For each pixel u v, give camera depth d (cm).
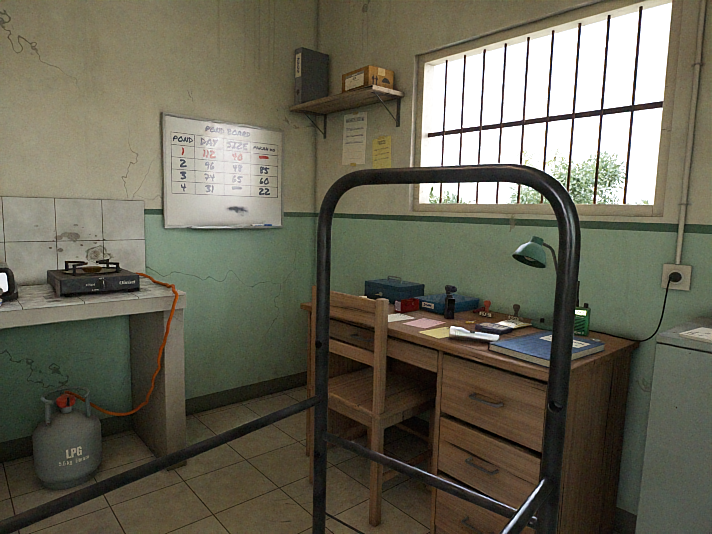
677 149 160.4
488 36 215.8
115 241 240.5
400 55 252.9
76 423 202.8
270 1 282.2
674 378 127.4
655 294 168.1
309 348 227.1
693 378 124.0
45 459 196.3
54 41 215.5
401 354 180.9
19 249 214.7
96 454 208.3
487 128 224.4
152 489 202.8
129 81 237.6
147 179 248.2
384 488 208.4
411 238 254.6
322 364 100.5
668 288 164.9
